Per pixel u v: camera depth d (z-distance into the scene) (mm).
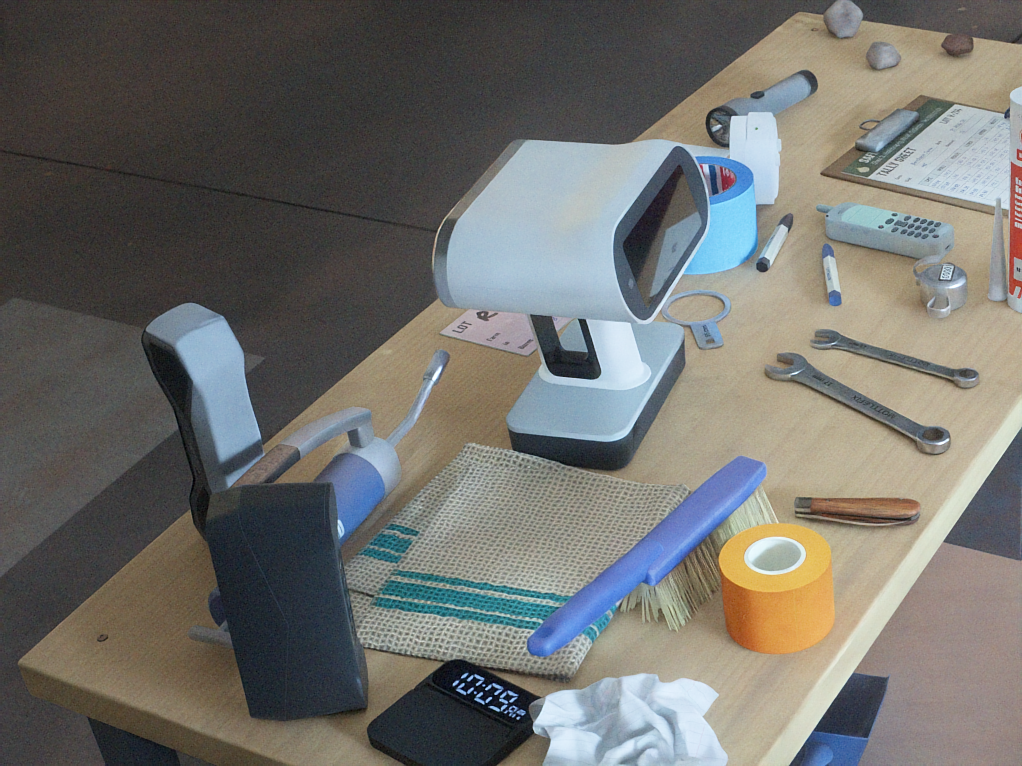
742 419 1654
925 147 2073
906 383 1701
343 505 1479
